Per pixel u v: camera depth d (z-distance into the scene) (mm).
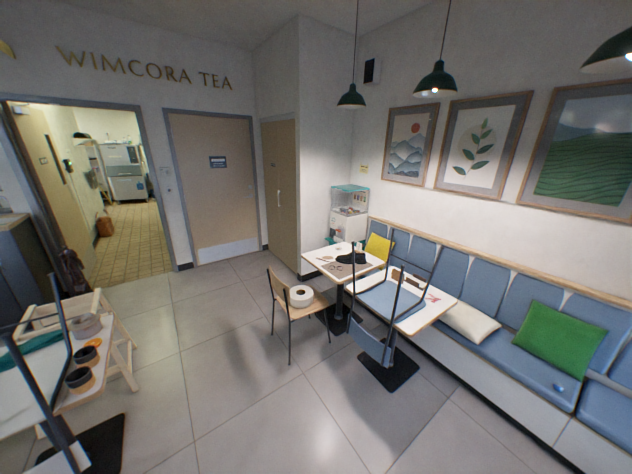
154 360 1984
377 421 1591
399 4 1943
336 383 1835
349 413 1633
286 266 3541
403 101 2267
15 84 2052
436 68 1212
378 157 2645
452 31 1822
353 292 1658
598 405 1288
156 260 3610
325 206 3002
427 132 2118
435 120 2027
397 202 2551
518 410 1520
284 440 1476
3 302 2083
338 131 2764
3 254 1996
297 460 1386
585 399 1321
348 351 2120
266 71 2821
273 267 3503
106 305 1794
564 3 1345
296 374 1897
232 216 3545
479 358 1653
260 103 3132
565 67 1387
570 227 1498
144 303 2664
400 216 2554
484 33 1664
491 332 1773
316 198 2876
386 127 2482
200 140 2995
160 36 2493
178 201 3062
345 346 2174
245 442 1461
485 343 1672
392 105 2373
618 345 1375
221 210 3420
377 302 1621
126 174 6351
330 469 1351
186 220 3178
